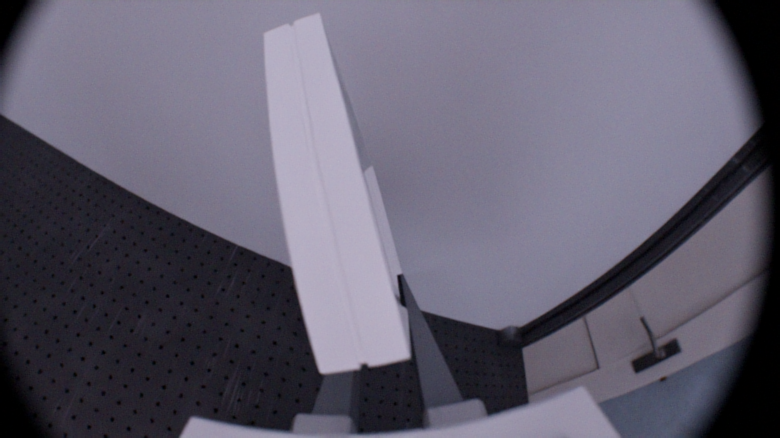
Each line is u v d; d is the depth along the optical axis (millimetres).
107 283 270
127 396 198
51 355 163
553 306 469
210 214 386
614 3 134
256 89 247
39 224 237
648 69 162
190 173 333
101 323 233
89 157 330
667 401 378
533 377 781
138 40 200
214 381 275
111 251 300
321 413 66
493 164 277
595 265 372
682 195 245
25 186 244
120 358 223
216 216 387
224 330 329
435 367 80
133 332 262
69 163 326
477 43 196
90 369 188
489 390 431
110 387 192
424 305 489
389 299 62
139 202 379
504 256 375
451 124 254
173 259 354
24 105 245
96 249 286
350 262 65
